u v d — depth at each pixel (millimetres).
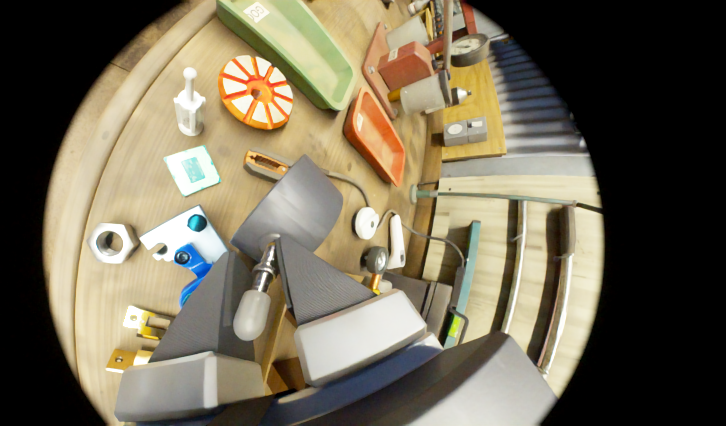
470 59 187
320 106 187
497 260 325
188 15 72
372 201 324
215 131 124
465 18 154
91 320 73
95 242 68
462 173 457
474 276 359
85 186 65
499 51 420
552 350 174
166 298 117
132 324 94
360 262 325
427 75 235
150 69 73
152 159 95
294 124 178
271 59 131
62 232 57
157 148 96
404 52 217
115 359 78
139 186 93
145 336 102
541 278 241
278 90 131
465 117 454
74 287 65
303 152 195
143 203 97
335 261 270
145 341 103
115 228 77
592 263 160
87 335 69
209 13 82
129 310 92
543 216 256
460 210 422
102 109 366
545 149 316
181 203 118
